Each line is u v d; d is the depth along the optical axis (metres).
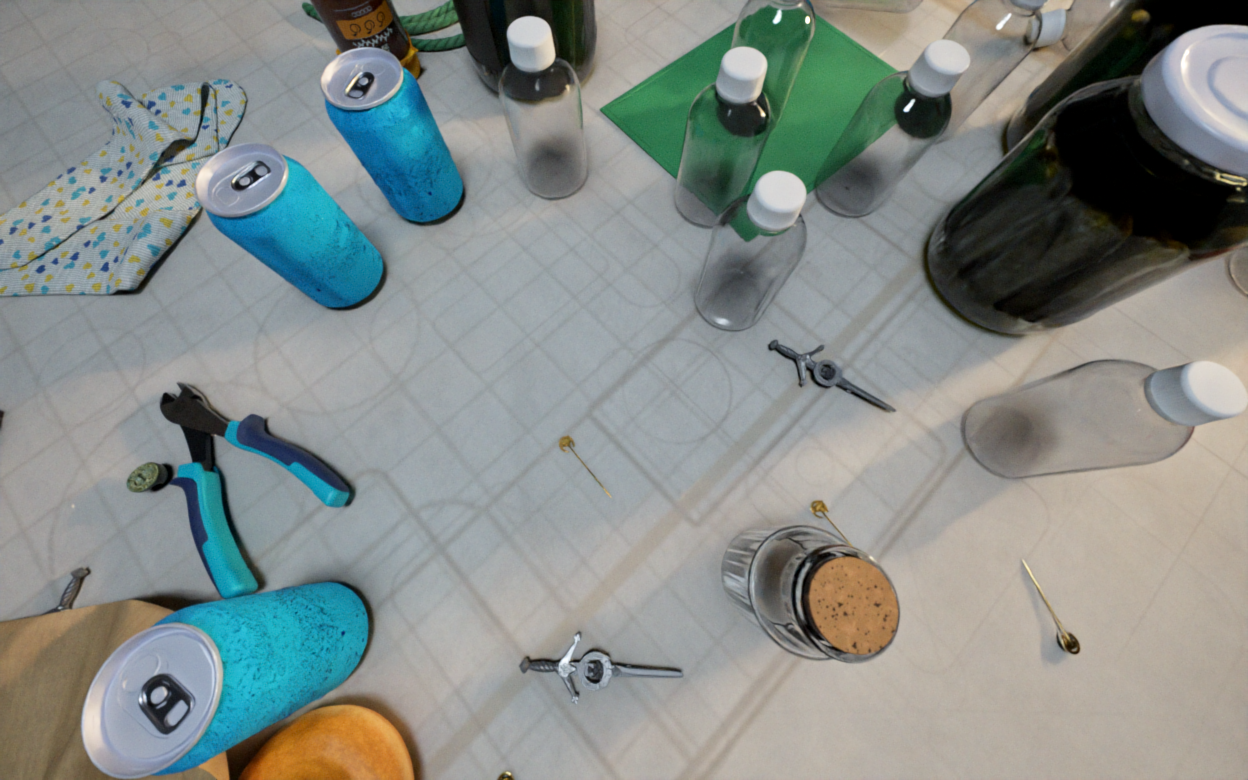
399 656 0.305
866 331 0.380
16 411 0.362
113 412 0.361
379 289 0.396
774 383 0.366
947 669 0.300
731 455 0.347
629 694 0.297
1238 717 0.291
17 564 0.325
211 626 0.209
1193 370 0.226
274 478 0.344
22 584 0.321
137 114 0.418
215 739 0.198
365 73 0.317
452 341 0.380
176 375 0.371
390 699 0.297
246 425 0.336
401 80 0.313
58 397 0.366
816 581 0.205
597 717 0.293
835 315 0.385
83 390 0.367
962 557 0.323
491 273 0.401
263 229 0.287
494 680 0.300
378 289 0.396
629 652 0.305
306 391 0.366
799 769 0.283
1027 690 0.296
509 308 0.389
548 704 0.295
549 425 0.356
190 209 0.412
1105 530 0.328
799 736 0.289
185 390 0.353
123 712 0.196
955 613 0.311
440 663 0.303
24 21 0.510
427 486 0.341
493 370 0.371
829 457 0.346
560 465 0.345
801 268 0.400
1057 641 0.305
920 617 0.310
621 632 0.309
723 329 0.382
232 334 0.383
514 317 0.386
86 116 0.464
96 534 0.331
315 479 0.319
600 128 0.454
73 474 0.346
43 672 0.295
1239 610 0.311
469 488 0.340
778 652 0.304
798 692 0.297
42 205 0.422
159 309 0.391
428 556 0.325
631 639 0.307
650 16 0.507
